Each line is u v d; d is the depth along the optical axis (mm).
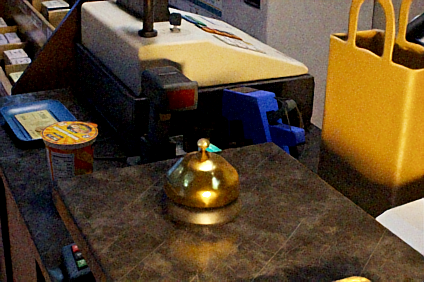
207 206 669
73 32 1708
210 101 1349
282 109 1206
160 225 675
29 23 2088
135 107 1277
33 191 1169
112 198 720
